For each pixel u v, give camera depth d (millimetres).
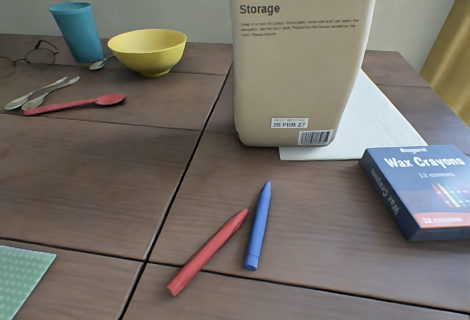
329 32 207
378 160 253
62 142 315
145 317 170
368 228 220
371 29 891
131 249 207
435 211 206
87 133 329
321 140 282
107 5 980
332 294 180
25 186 260
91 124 344
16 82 446
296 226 222
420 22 854
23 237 216
